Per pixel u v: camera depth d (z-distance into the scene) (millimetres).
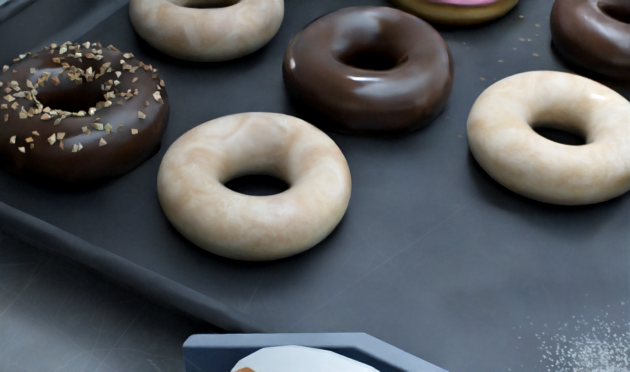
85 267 409
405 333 395
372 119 477
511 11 587
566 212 452
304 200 411
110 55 487
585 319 402
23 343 391
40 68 480
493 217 448
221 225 405
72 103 489
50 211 446
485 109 465
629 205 456
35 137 440
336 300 407
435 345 390
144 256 425
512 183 446
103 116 449
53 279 418
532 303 408
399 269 422
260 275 418
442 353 387
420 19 521
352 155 480
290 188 423
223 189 416
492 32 569
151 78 479
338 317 400
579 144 490
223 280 415
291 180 436
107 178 457
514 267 424
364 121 478
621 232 442
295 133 446
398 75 480
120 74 478
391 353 231
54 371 381
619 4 554
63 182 449
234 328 357
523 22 578
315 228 412
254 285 413
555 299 410
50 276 419
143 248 429
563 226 444
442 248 432
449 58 499
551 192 439
